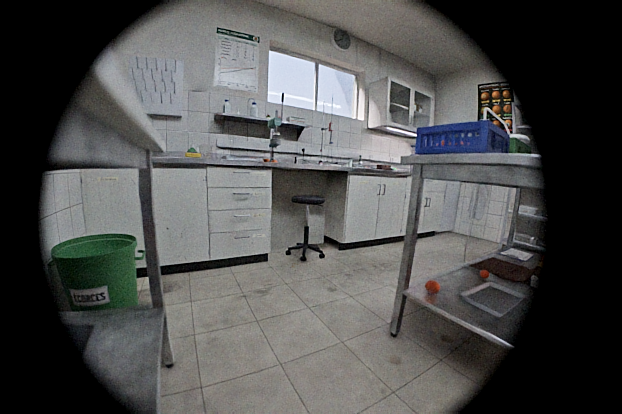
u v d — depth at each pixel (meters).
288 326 1.165
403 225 2.744
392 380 0.822
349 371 0.876
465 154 0.709
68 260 0.752
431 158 0.827
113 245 1.124
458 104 3.253
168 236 1.590
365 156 3.072
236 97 2.226
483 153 0.656
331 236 2.542
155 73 1.846
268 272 1.820
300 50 2.472
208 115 2.144
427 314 1.275
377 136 3.154
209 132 2.180
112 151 0.333
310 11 2.239
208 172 1.634
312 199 2.007
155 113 1.876
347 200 2.275
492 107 2.780
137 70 1.771
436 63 3.085
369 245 2.624
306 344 1.036
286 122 2.292
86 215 1.322
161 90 1.902
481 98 2.904
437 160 0.805
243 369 0.871
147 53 1.783
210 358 0.915
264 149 2.425
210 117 2.156
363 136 3.041
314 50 2.491
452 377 0.803
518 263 1.336
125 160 0.416
